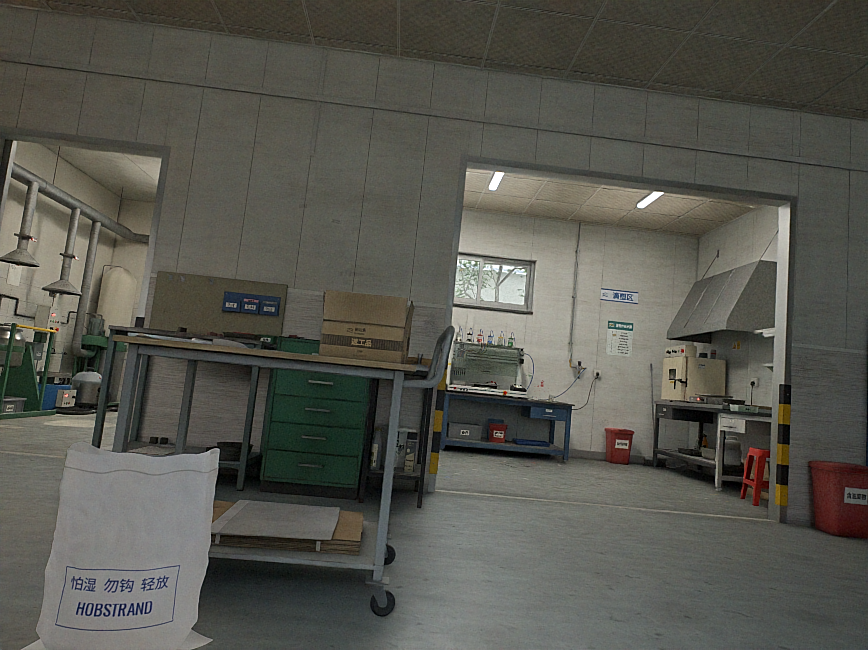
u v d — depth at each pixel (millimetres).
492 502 3740
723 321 5882
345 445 3392
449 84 4195
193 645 1399
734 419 5299
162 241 3936
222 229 3973
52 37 4026
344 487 3386
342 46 4119
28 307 6759
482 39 3875
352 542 1815
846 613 2205
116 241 8556
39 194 6740
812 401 4144
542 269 7526
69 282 6845
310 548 1801
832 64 3768
